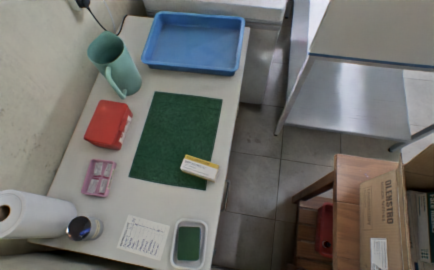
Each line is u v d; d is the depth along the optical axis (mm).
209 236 768
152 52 1039
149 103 958
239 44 977
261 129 1767
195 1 1083
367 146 1688
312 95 1596
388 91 1585
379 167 849
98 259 931
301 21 1838
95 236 749
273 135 1746
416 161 607
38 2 724
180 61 1023
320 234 1231
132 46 1070
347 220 788
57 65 826
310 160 1667
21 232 615
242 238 1500
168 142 888
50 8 767
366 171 845
